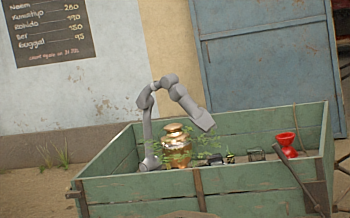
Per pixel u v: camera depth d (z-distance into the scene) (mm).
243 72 5538
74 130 6226
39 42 6093
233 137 3781
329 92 5523
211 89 5593
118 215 3072
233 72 5545
